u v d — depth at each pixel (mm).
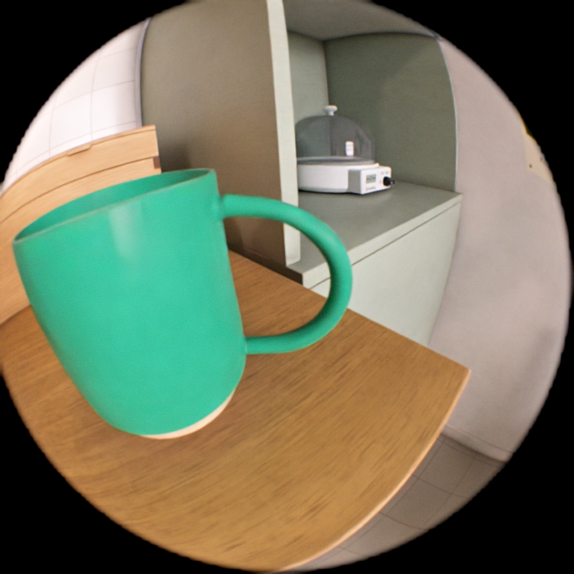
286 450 97
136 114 423
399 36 420
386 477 79
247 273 236
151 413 80
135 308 65
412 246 387
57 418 97
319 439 100
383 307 381
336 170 473
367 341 151
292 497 77
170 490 77
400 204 428
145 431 85
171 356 77
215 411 108
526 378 504
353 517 65
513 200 447
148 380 74
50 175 188
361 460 88
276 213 85
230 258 267
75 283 54
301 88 643
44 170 180
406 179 652
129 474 80
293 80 616
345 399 117
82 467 74
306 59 608
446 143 517
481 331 637
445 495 562
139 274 63
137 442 97
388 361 135
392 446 91
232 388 107
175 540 52
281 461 92
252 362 144
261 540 59
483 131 435
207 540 57
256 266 247
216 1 148
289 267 242
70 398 113
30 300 58
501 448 575
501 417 597
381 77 554
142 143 249
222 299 94
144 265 63
